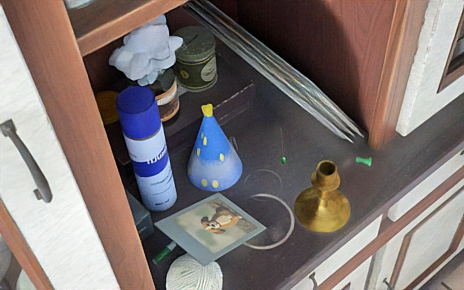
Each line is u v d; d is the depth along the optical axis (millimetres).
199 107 1064
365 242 1160
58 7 461
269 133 1098
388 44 891
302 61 1132
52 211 563
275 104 1142
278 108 1135
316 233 964
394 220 1204
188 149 1083
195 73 1052
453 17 886
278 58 982
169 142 1035
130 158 918
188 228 919
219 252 892
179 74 1071
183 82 1079
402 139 1076
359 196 1005
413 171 1032
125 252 727
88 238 624
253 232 953
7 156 488
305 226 969
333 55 1046
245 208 999
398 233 1275
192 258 872
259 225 973
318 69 1104
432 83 986
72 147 561
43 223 565
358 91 1043
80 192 606
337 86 1085
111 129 1041
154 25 904
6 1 431
